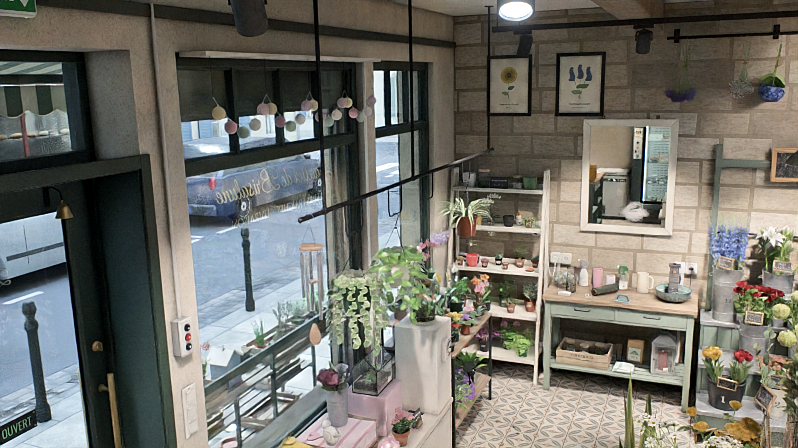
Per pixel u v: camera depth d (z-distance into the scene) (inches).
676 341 206.73
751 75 194.47
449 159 229.84
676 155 205.13
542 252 218.38
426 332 163.62
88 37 91.39
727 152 200.77
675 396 212.16
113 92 100.85
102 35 93.51
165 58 104.80
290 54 136.74
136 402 110.48
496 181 225.23
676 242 211.27
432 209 220.05
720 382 182.22
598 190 216.82
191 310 113.80
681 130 204.56
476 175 232.74
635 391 216.13
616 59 207.92
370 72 170.56
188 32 109.16
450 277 232.01
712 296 201.89
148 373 108.13
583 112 214.20
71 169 89.48
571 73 213.36
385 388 160.72
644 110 207.62
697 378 199.10
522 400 211.89
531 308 225.34
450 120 228.41
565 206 222.66
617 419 198.84
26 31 82.94
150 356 107.23
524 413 203.68
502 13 56.71
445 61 220.49
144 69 100.96
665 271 214.23
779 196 197.63
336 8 152.81
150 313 105.44
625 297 208.70
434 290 205.60
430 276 205.08
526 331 236.30
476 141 230.39
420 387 167.22
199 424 117.47
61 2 86.21
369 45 169.15
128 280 105.94
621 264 219.20
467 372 206.01
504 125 225.43
